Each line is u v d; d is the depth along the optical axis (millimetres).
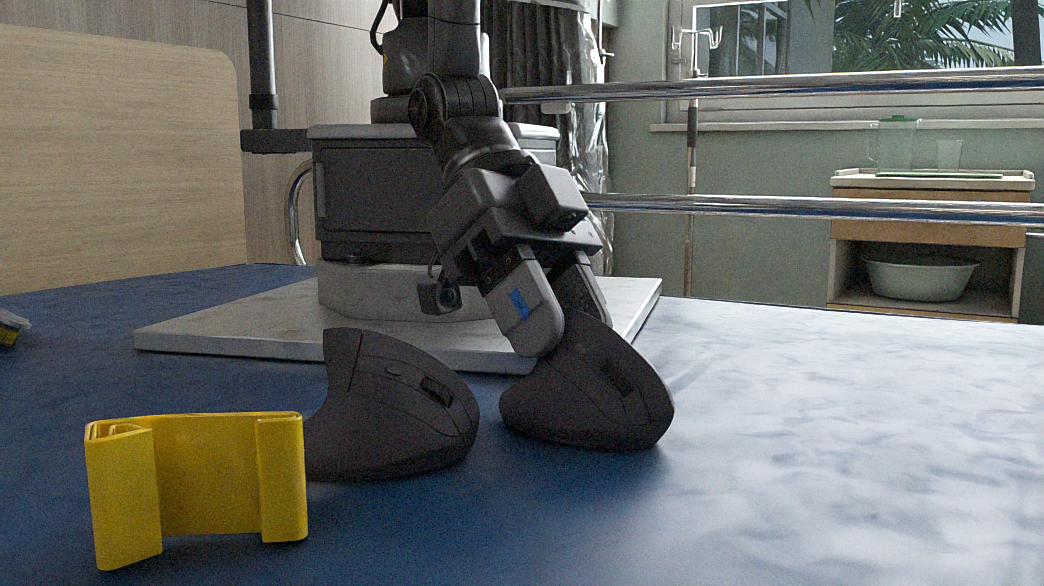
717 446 482
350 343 440
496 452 477
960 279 2250
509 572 342
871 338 785
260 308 823
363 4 1850
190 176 1337
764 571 342
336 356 438
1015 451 479
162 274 1193
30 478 451
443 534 375
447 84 556
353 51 1834
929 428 516
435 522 388
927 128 2546
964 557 356
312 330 721
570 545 364
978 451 478
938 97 2589
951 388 604
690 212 1068
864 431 510
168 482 366
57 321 867
